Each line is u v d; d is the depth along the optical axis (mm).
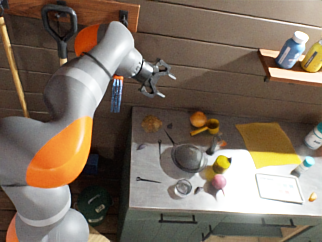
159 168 1353
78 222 875
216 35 1252
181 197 1275
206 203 1278
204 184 1341
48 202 668
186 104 1596
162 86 1486
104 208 1828
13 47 1271
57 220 718
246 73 1430
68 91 641
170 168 1364
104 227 2001
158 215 1346
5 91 1479
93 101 688
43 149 541
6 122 569
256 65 1391
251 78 1457
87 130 621
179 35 1246
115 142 1862
